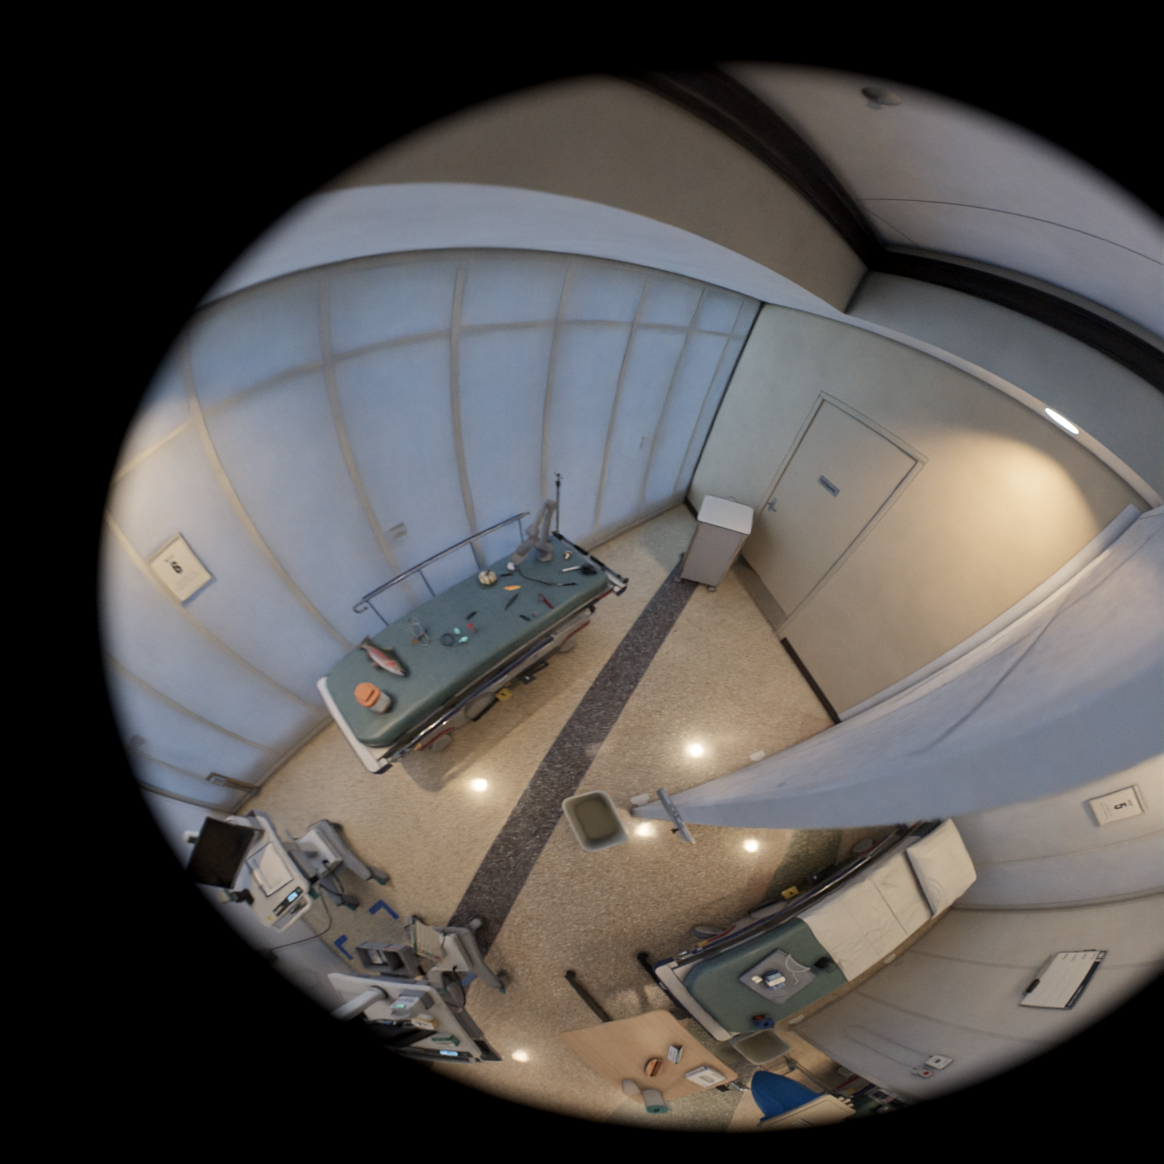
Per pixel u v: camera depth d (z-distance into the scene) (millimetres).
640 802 2017
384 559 1473
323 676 1352
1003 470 1385
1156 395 427
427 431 1242
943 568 1835
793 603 3082
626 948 1241
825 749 819
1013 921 1088
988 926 1200
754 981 863
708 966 937
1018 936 898
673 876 1704
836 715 2820
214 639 559
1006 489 1402
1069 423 792
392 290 552
